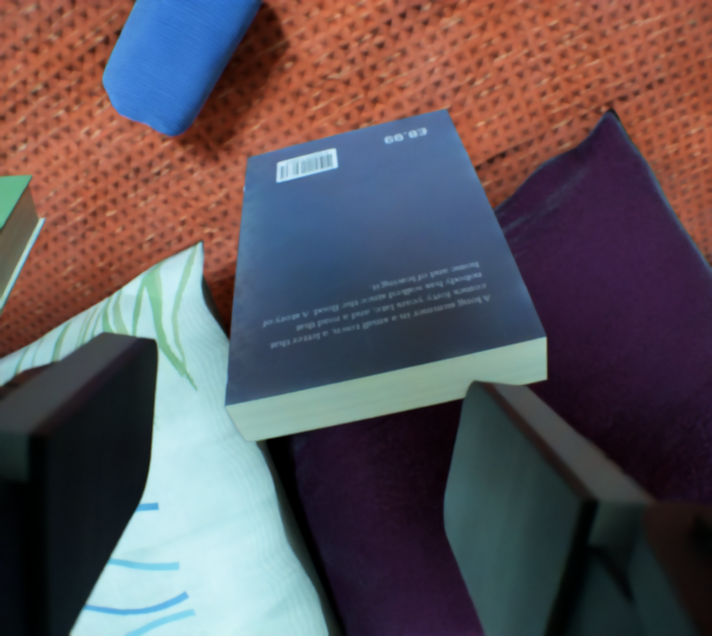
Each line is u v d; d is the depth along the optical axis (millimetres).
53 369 59
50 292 452
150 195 405
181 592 345
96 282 449
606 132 382
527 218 390
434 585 368
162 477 345
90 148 377
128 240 427
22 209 377
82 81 348
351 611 396
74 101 355
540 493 56
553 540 51
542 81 373
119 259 437
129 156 384
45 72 341
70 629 53
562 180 385
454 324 250
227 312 480
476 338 242
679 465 317
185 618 347
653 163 416
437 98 376
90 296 458
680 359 330
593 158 381
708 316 336
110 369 62
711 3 342
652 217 358
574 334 354
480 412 77
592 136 390
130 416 69
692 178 426
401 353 246
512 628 56
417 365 240
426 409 379
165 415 345
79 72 344
